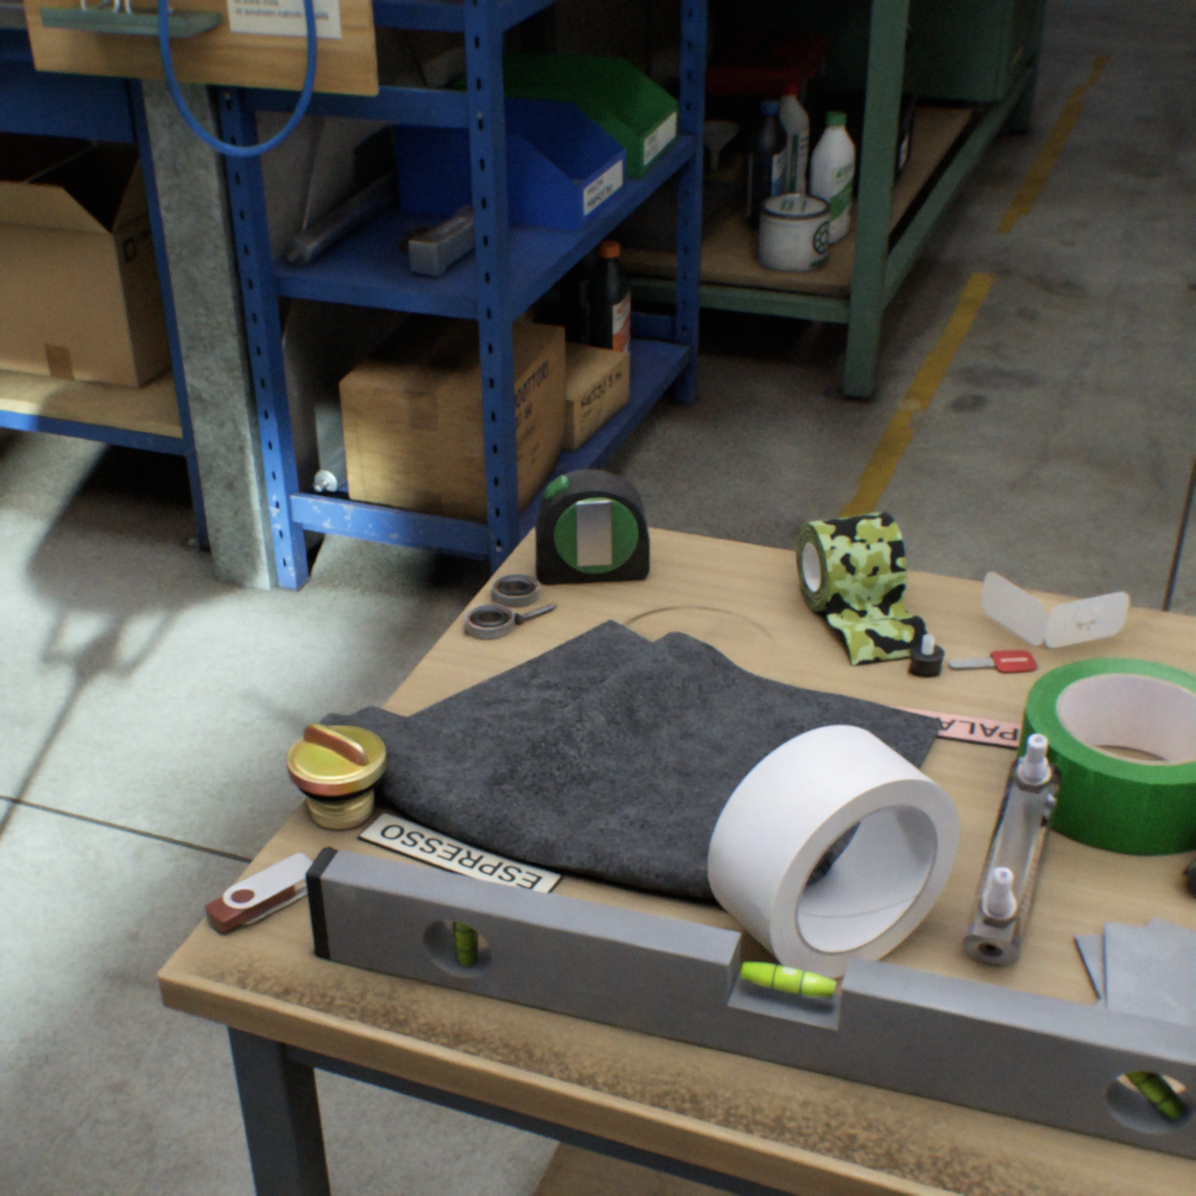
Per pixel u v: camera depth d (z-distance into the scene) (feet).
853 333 10.380
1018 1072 2.349
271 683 8.229
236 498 8.730
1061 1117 2.365
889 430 10.252
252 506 8.716
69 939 6.758
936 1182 2.309
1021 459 9.874
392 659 8.364
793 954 2.553
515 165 8.464
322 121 8.506
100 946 6.717
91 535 9.550
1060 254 12.584
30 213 8.921
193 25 7.126
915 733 3.133
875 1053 2.421
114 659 8.464
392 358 8.604
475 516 8.513
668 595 3.613
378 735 3.110
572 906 2.544
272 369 8.292
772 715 3.207
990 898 2.588
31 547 9.461
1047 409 10.412
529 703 3.273
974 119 15.496
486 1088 2.534
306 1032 2.634
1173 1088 2.430
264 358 8.252
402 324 8.971
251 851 7.171
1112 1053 2.276
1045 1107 2.365
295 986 2.673
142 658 8.462
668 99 9.584
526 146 8.389
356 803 2.977
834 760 2.516
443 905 2.564
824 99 12.407
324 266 8.214
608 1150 2.620
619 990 2.530
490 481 8.104
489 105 7.128
